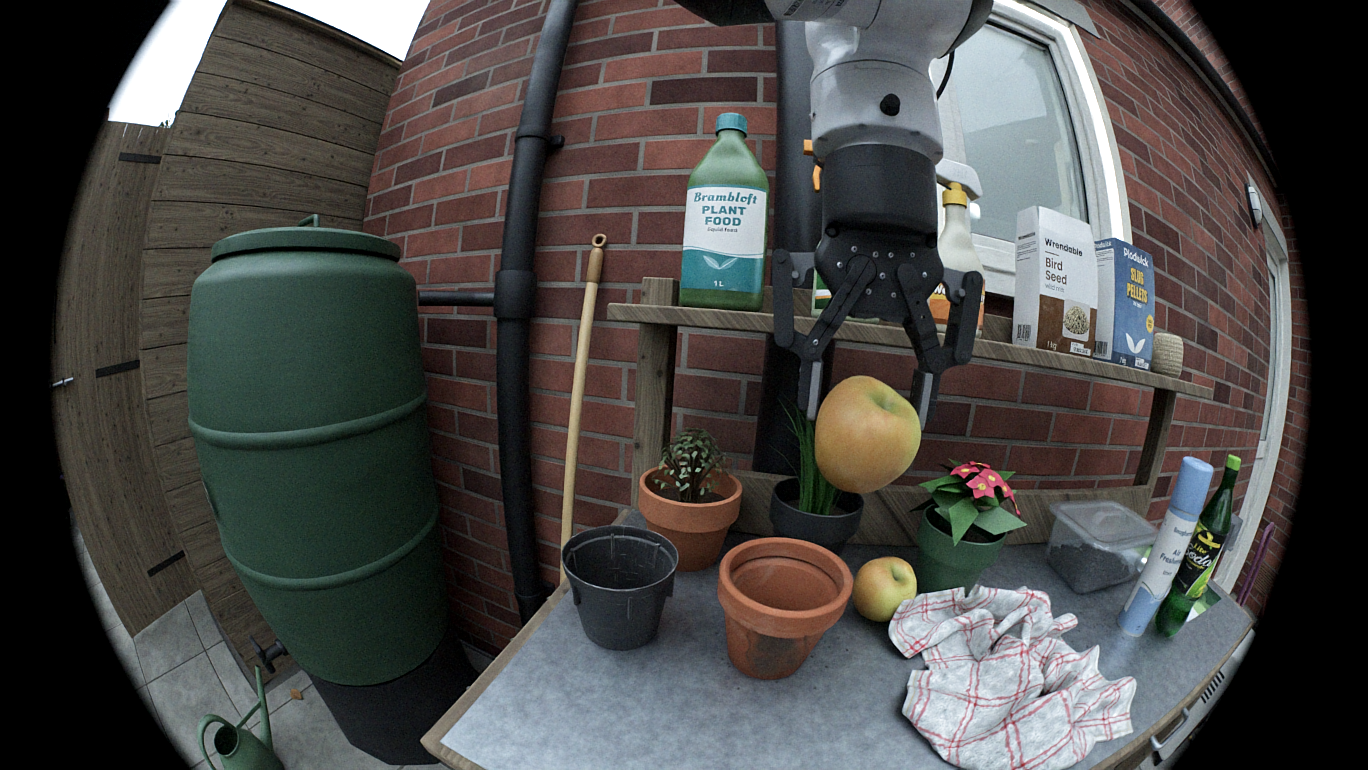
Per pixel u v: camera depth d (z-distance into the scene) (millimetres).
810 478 401
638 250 712
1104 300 327
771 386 580
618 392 757
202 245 401
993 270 609
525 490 771
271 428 349
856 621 328
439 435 894
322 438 415
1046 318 341
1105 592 242
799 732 201
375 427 510
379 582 497
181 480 358
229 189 440
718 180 414
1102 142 450
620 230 715
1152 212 390
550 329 775
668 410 559
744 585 313
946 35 120
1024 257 369
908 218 178
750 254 422
